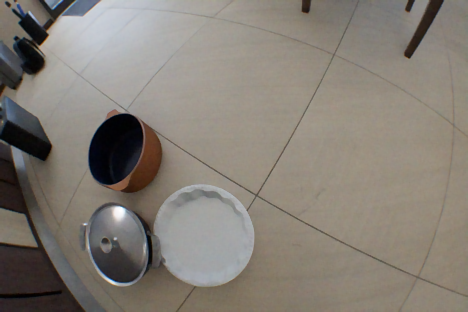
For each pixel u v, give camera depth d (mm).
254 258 492
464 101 546
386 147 548
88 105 803
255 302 441
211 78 733
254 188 565
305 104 641
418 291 350
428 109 568
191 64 778
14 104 644
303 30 778
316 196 532
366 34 738
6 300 134
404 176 504
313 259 468
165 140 661
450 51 658
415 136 542
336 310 395
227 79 720
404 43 701
